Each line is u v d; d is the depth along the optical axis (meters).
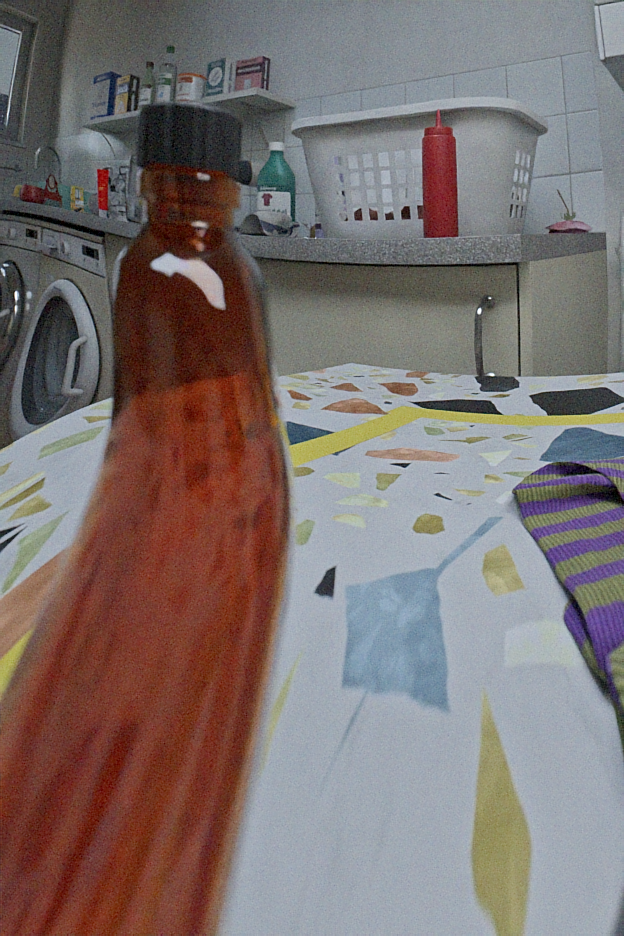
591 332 1.075
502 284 0.801
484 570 0.193
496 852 0.140
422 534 0.217
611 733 0.154
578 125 1.408
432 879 0.138
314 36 1.867
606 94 1.403
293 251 0.926
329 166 1.111
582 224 1.239
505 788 0.146
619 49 1.113
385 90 1.681
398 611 0.177
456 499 0.258
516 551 0.203
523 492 0.236
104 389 1.135
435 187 0.886
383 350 0.847
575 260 1.020
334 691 0.161
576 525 0.216
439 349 0.809
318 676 0.164
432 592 0.183
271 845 0.145
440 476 0.300
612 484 0.239
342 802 0.146
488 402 0.523
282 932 0.137
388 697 0.158
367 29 1.778
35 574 0.221
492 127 1.023
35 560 0.227
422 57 1.663
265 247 0.955
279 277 0.973
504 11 1.590
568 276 0.964
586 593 0.172
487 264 0.840
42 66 2.786
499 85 1.531
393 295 0.869
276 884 0.141
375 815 0.144
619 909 0.137
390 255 0.847
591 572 0.183
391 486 0.278
